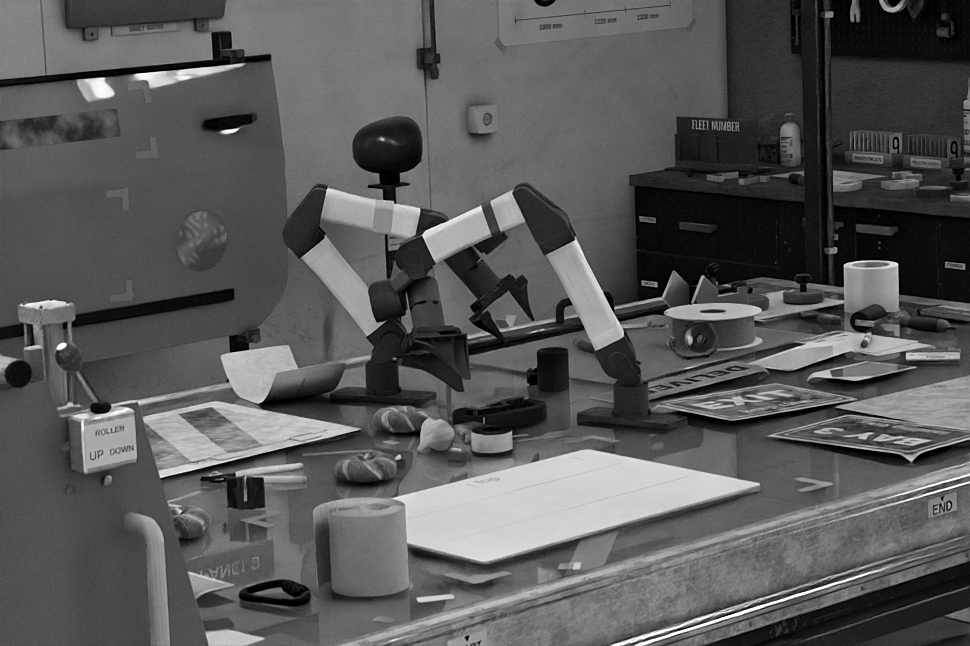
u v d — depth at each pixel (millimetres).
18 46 7112
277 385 5040
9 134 6635
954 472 4362
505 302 8359
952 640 5080
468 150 8198
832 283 6325
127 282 6897
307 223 5000
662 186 8215
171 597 3226
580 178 8525
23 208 6664
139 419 3170
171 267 6982
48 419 3086
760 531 4038
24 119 6665
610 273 8654
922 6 8204
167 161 6941
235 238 7106
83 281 6807
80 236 6782
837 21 8528
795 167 8350
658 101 8727
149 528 3136
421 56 8022
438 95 8097
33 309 3121
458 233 4765
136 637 3197
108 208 6829
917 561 4216
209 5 7472
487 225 4760
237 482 4274
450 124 8139
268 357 5255
